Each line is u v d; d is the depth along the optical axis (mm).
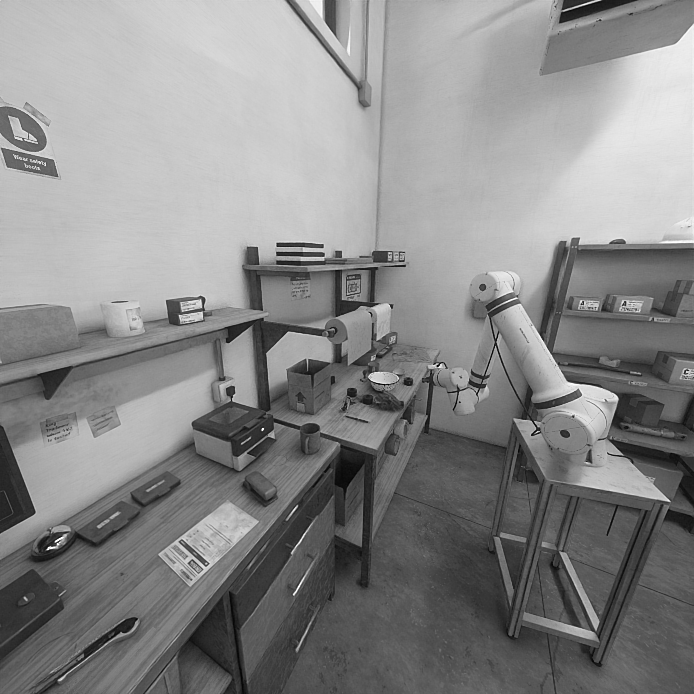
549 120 2018
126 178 904
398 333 2897
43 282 774
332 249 2059
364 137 2250
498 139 2162
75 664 577
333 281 2136
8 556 787
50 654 600
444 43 2158
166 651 606
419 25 2195
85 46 788
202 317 1018
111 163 867
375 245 2755
